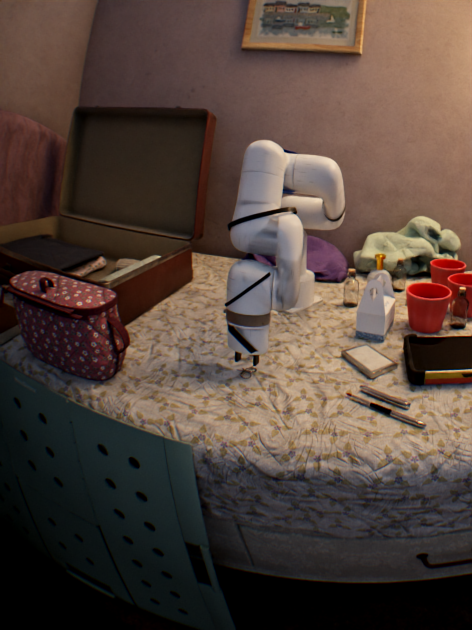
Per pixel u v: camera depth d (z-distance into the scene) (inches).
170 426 13.13
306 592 13.21
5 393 10.24
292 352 23.87
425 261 47.01
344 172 49.25
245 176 22.22
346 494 12.95
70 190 36.57
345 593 13.68
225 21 47.49
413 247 43.97
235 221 21.07
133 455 11.46
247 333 19.69
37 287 13.63
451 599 13.04
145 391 15.05
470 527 15.03
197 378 18.09
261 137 48.18
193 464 12.08
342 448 14.45
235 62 47.72
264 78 48.15
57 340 13.14
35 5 30.34
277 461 13.15
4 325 13.27
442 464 13.91
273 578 14.11
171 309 26.76
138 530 9.40
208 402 15.97
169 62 46.70
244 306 19.57
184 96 47.02
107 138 38.63
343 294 37.26
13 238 25.17
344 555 14.10
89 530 8.12
